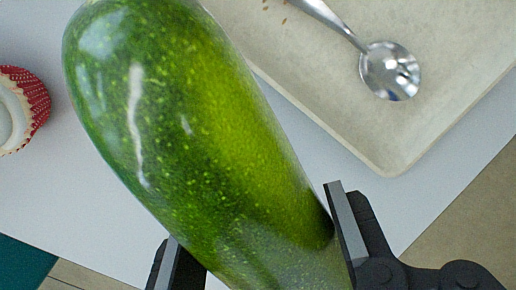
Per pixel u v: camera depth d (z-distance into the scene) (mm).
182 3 67
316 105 257
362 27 246
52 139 261
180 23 64
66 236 298
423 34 252
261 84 258
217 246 88
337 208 104
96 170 275
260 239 90
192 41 65
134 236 304
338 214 102
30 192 277
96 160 271
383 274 78
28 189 276
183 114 66
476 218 1290
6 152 222
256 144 79
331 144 285
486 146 300
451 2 244
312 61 253
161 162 69
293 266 102
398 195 313
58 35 231
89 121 67
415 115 278
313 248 106
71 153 267
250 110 77
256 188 82
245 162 77
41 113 232
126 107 63
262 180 82
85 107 65
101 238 302
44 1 221
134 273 322
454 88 267
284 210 91
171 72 63
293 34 244
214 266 98
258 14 236
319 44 248
